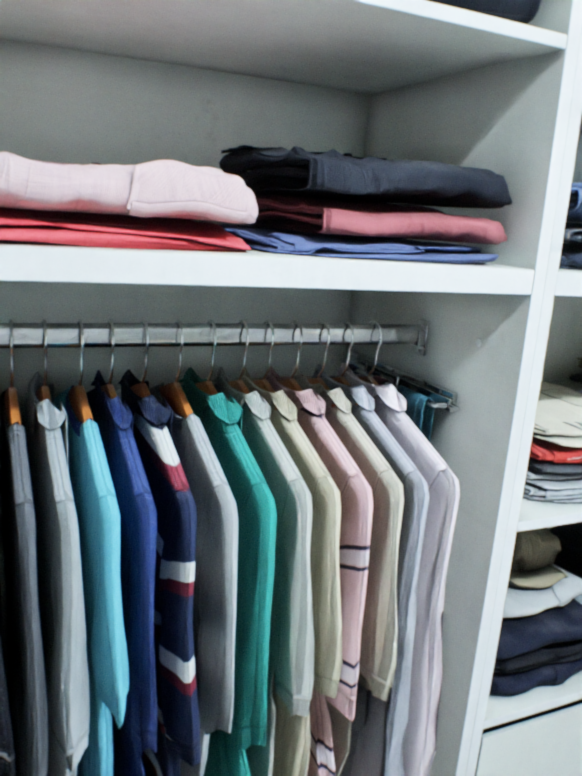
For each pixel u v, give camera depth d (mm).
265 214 873
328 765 911
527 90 840
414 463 918
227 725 766
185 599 724
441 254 822
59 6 758
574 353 1510
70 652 679
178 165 676
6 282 1017
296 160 766
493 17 735
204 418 919
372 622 866
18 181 605
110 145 1029
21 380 1060
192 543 720
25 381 1062
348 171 745
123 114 1025
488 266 837
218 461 870
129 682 776
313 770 933
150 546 703
